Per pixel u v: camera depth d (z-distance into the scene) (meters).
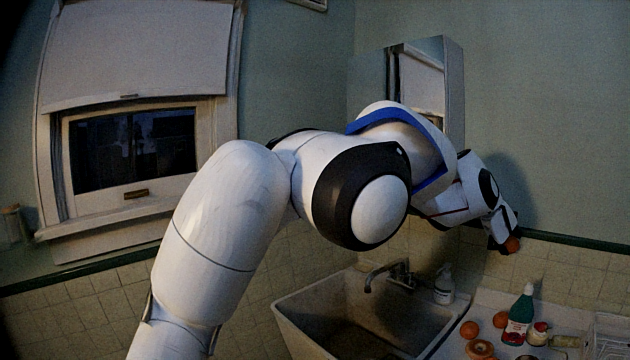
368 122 0.286
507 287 0.800
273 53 0.770
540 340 0.588
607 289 0.562
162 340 0.170
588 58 0.512
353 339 1.089
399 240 1.079
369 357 0.973
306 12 0.828
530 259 0.737
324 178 0.214
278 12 0.736
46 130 0.190
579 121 0.580
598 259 0.583
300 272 0.998
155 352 0.148
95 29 0.232
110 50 0.300
